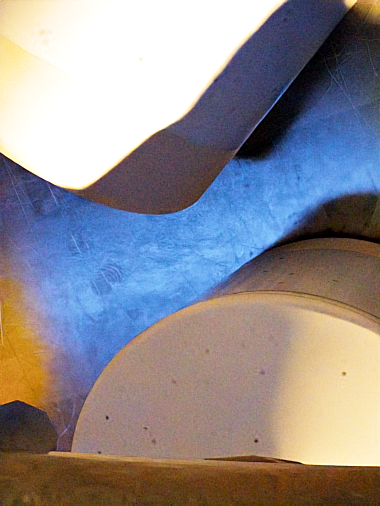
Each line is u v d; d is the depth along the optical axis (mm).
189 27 247
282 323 249
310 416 245
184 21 246
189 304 278
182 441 257
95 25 245
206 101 264
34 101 254
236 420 251
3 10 248
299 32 265
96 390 270
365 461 243
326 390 245
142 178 273
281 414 247
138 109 257
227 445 251
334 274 283
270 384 248
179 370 258
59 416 402
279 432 247
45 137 258
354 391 243
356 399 243
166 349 260
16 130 257
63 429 402
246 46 257
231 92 266
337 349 245
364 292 271
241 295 254
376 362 243
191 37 249
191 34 249
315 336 246
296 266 293
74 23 245
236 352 252
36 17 246
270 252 339
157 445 261
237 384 251
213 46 253
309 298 250
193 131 270
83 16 244
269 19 254
